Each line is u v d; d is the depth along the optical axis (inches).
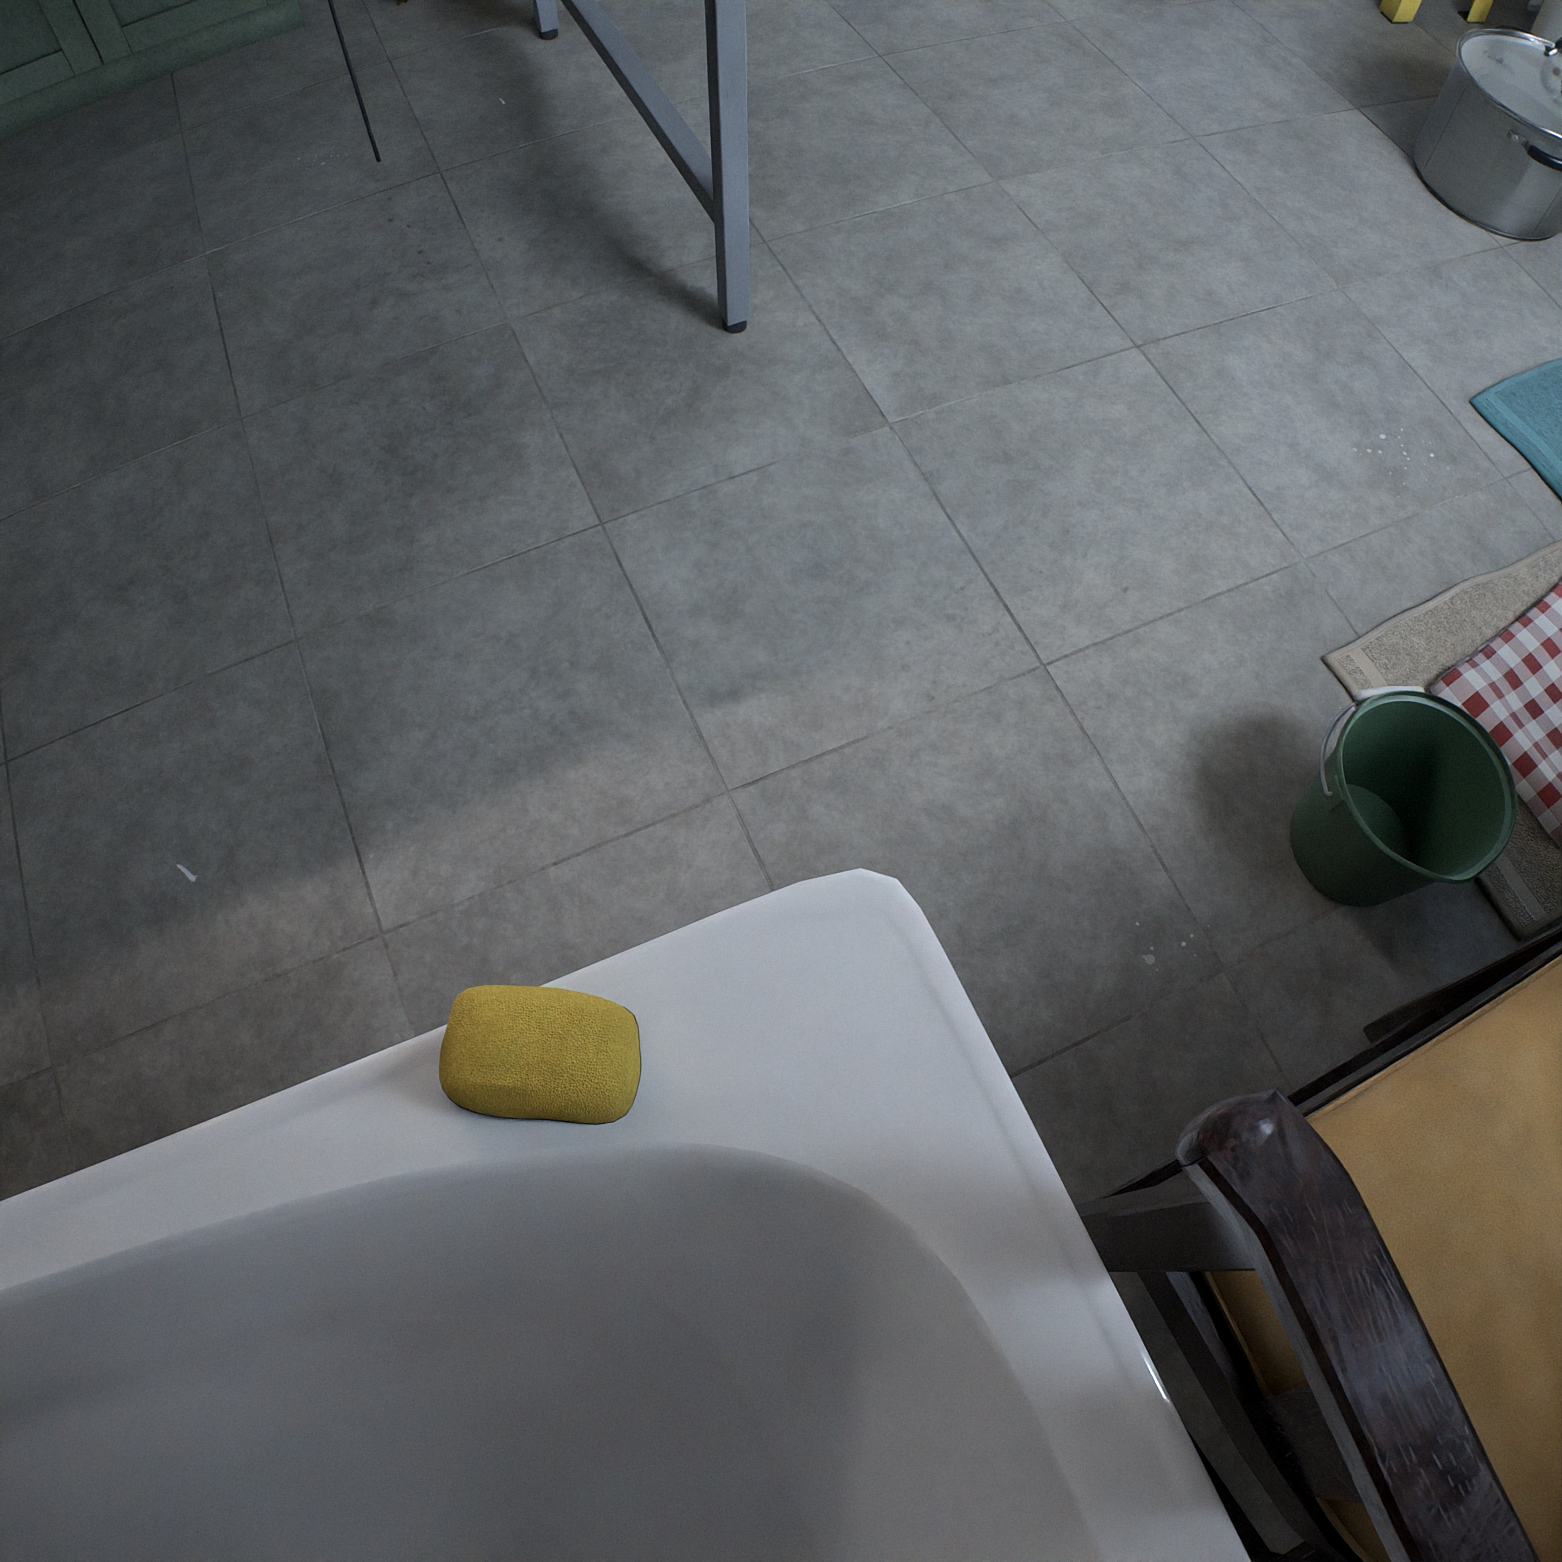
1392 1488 15.14
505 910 49.63
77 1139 45.03
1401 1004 47.67
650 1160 23.95
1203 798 51.87
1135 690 54.24
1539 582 56.85
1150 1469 20.74
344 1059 46.80
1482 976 38.49
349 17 80.34
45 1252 22.28
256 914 49.46
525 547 57.67
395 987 48.14
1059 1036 47.31
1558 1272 24.64
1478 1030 28.05
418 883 50.13
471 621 55.83
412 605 56.25
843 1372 25.39
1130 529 58.26
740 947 25.41
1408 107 76.41
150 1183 23.02
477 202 69.39
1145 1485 20.61
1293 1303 16.74
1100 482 59.55
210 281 66.96
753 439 60.62
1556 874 49.73
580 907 49.70
